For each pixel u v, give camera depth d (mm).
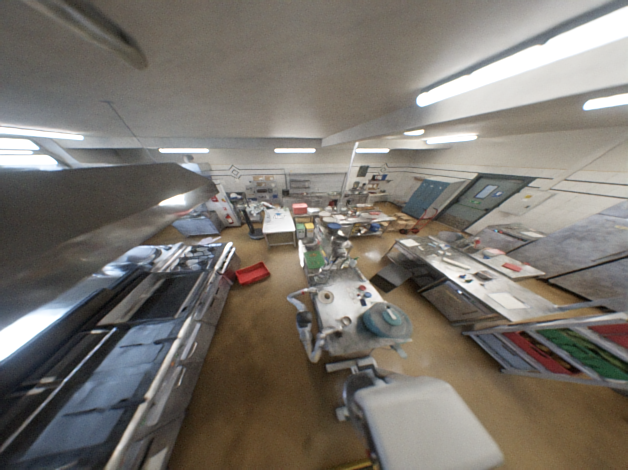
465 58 633
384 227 4157
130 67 685
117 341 1187
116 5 404
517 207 3124
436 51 589
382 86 886
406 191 5910
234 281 2646
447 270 1963
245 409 1308
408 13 431
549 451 1116
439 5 408
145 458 886
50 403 894
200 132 2550
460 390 1407
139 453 836
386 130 1519
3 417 789
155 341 1142
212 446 1142
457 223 4436
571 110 1387
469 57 627
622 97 946
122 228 774
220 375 1512
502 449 1124
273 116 1544
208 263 2125
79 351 1075
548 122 1899
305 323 1034
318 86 882
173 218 1136
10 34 497
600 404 1325
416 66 688
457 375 1503
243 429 1212
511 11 427
